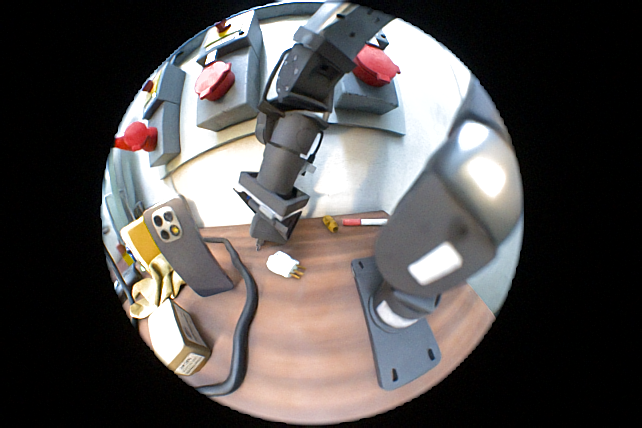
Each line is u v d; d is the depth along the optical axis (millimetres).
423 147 266
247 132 217
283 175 129
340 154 282
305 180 307
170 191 254
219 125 173
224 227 325
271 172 124
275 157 114
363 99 150
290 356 56
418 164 296
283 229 133
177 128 143
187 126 161
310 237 256
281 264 164
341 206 347
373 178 315
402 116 208
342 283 142
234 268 170
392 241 53
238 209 325
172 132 130
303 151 123
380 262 62
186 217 75
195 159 233
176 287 84
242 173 137
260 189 130
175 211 65
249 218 341
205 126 145
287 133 104
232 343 55
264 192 129
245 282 134
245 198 174
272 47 92
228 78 83
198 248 89
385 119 218
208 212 318
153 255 94
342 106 193
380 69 80
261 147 257
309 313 105
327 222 276
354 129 252
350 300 116
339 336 75
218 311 89
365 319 87
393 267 55
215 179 275
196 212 312
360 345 61
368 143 269
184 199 72
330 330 83
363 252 194
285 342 71
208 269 101
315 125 107
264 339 71
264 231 203
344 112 214
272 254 210
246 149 254
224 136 210
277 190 138
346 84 127
